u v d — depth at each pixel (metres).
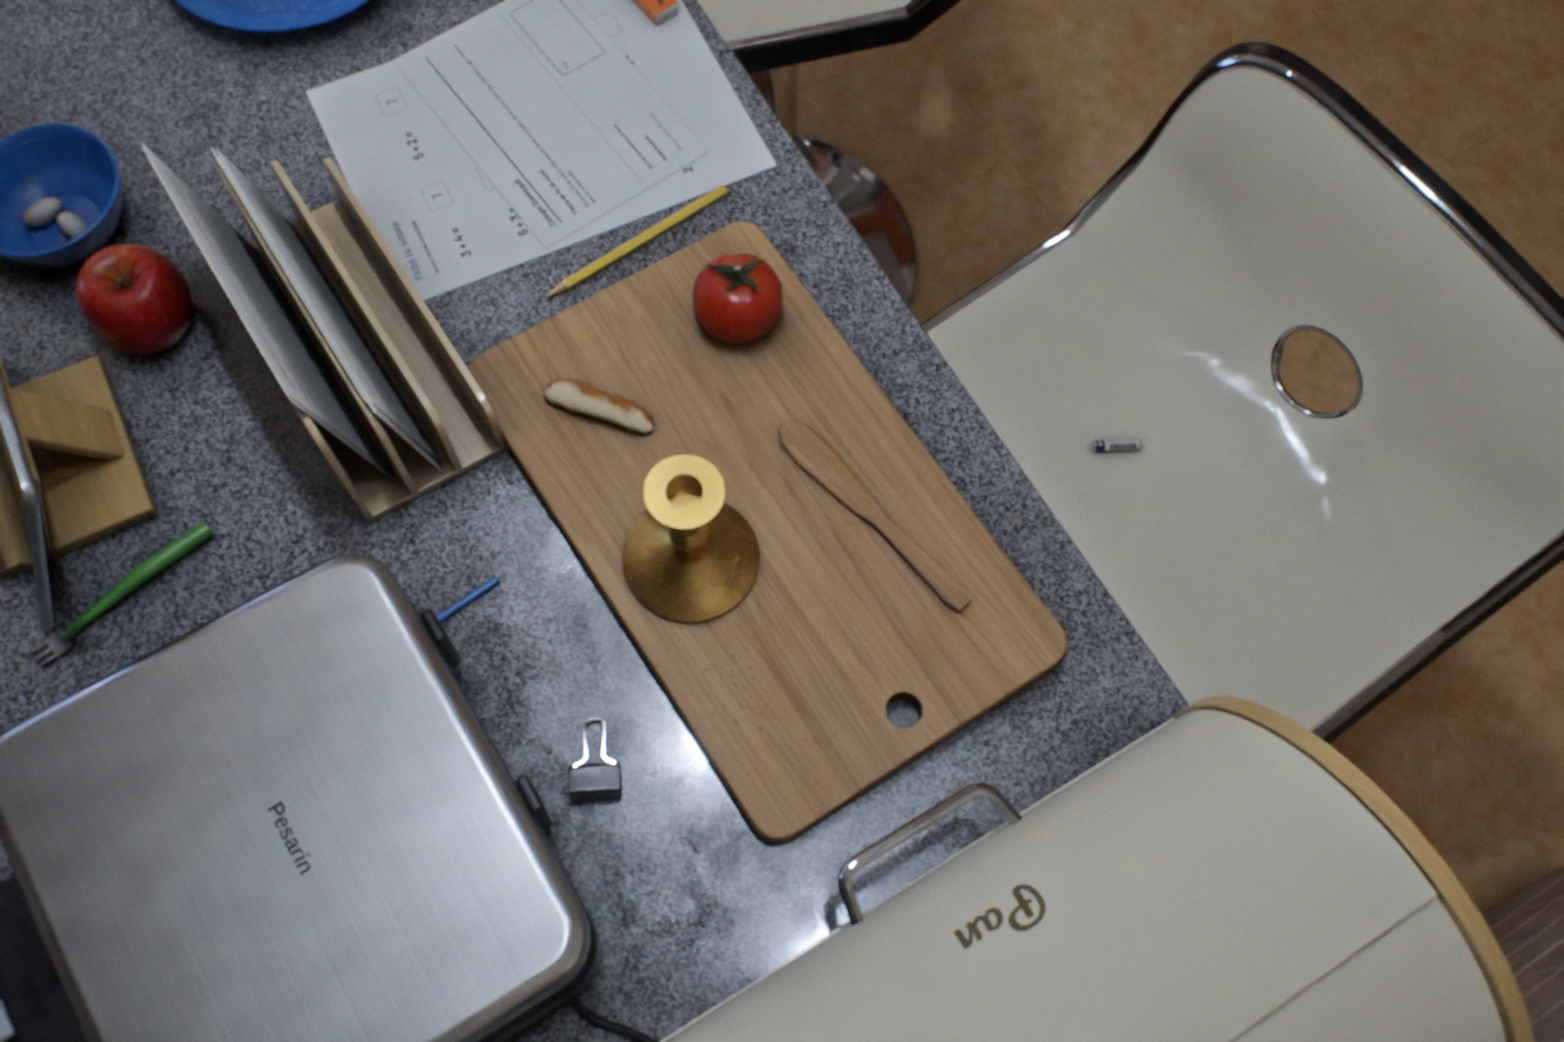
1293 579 1.242
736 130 1.091
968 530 0.952
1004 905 0.742
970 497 0.983
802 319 1.009
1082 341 1.314
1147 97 2.244
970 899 0.756
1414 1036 0.702
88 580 0.935
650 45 1.118
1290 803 0.743
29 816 0.779
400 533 0.956
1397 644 1.180
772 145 1.088
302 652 0.820
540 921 0.769
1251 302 1.291
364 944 0.761
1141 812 0.766
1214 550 1.260
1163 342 1.323
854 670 0.912
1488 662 1.912
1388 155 1.113
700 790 0.899
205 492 0.962
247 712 0.805
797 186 1.075
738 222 1.037
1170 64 2.270
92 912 0.761
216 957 0.755
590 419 0.972
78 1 1.114
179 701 0.806
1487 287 1.099
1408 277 1.158
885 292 1.043
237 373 0.996
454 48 1.108
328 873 0.774
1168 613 1.231
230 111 1.079
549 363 0.987
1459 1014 0.709
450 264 1.036
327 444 0.867
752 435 0.973
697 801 0.896
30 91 1.080
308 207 1.050
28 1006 0.756
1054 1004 0.692
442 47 1.108
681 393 0.982
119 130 1.069
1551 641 1.927
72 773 0.788
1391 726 1.873
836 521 0.951
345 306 1.010
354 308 0.997
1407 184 1.110
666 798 0.896
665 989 0.854
